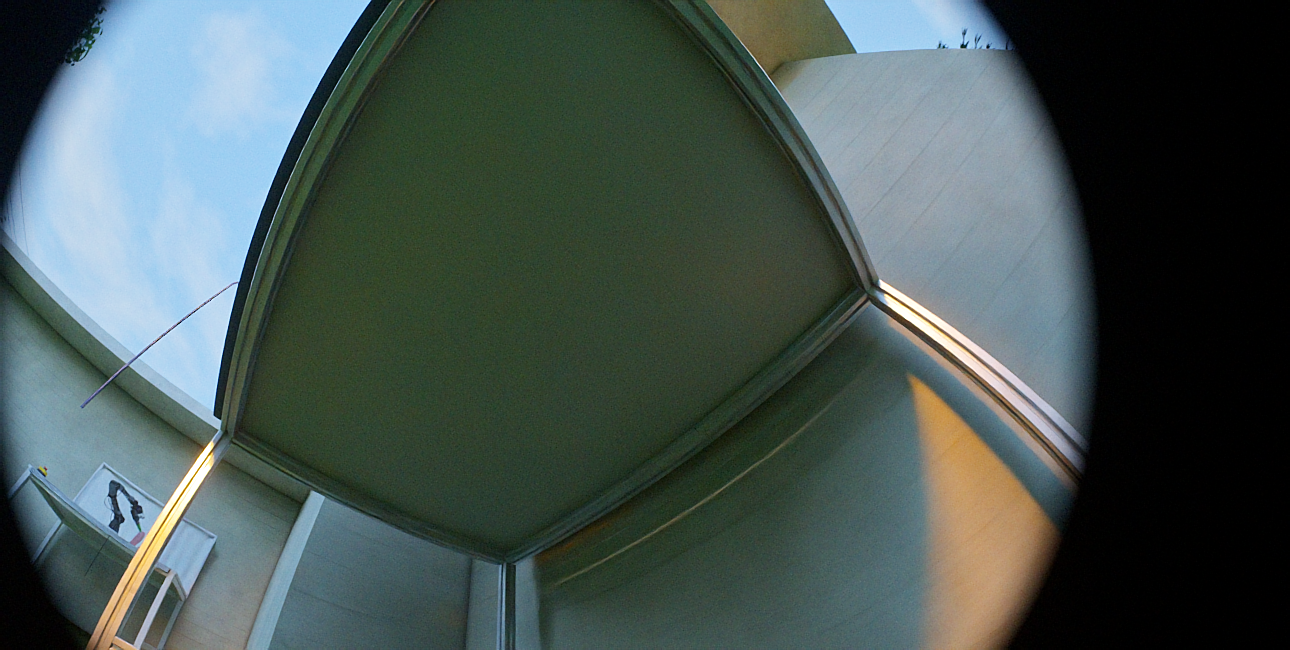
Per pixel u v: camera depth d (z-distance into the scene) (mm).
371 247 568
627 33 410
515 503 964
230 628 2202
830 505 561
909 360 550
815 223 564
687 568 741
